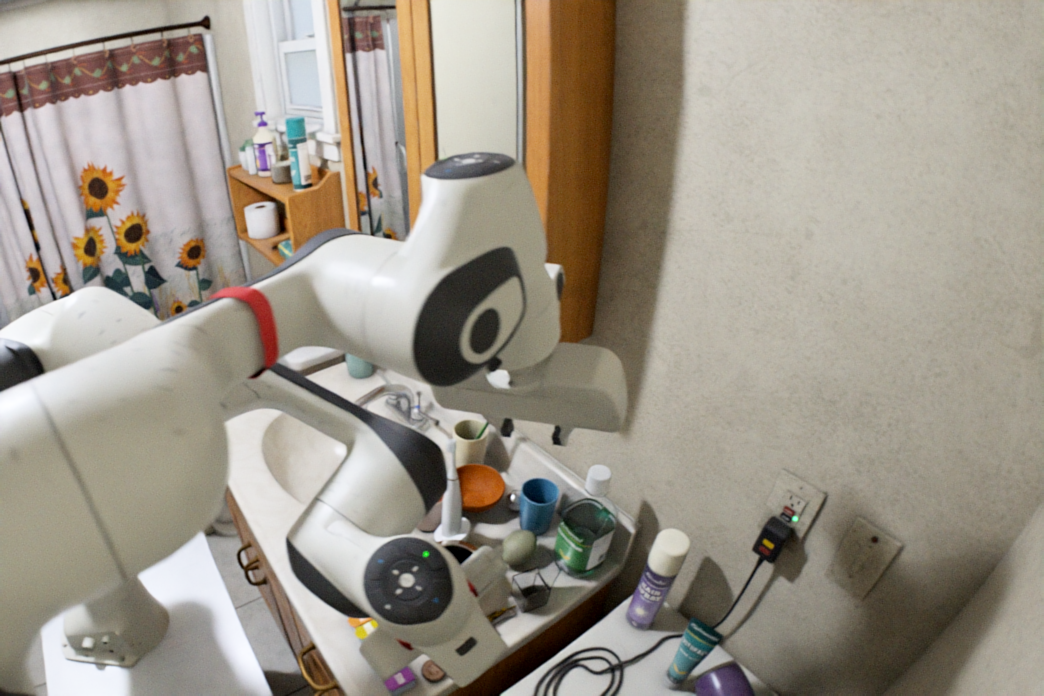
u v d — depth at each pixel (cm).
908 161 37.5
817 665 58.1
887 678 47.1
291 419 144.7
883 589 48.1
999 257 31.1
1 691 18.1
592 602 95.2
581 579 89.8
